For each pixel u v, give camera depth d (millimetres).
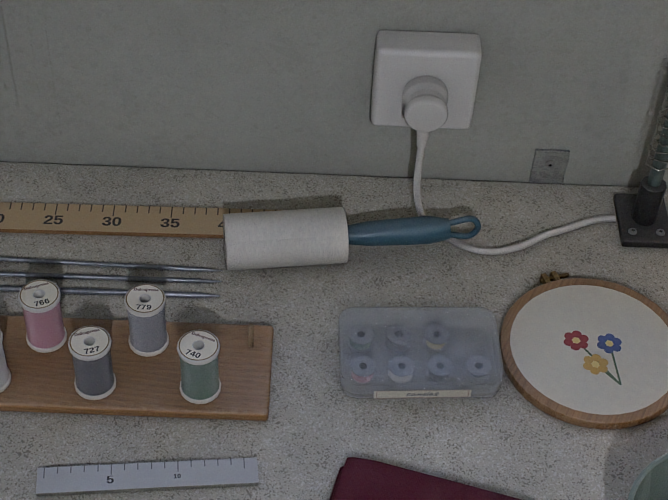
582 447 1051
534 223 1213
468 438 1053
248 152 1232
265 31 1132
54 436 1041
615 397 1074
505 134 1210
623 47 1136
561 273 1173
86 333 1030
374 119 1161
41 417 1053
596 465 1041
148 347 1077
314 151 1230
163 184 1230
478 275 1168
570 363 1095
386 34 1120
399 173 1248
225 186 1231
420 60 1112
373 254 1181
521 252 1188
